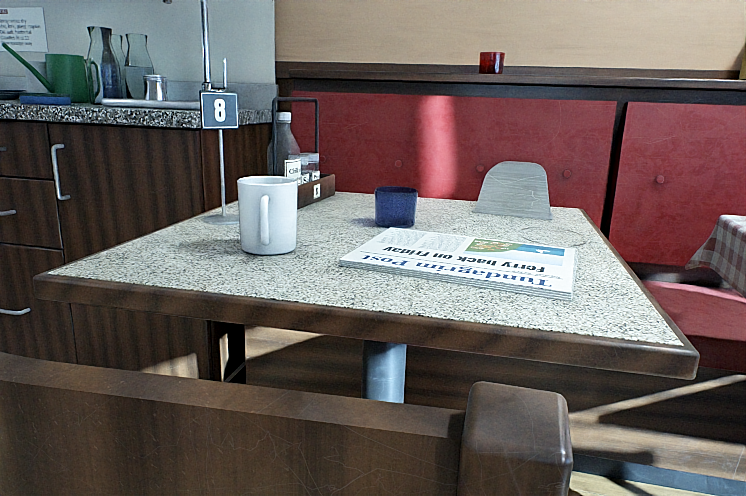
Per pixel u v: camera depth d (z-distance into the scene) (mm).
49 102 1494
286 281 625
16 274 1622
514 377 1383
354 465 170
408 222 947
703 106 1439
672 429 1323
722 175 1453
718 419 1291
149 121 1369
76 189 1495
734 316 1344
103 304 605
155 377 190
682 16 1510
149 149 1411
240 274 643
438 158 1614
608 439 1367
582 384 1346
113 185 1464
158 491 186
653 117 1467
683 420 1311
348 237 831
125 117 1381
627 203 1519
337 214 992
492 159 1580
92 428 184
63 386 183
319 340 1486
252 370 1563
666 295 1478
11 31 1967
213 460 179
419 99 1602
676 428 1320
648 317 555
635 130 1480
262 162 1759
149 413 178
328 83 1690
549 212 1052
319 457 171
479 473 149
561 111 1520
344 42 1739
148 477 185
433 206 1098
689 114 1450
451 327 524
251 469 177
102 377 189
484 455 147
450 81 1569
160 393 180
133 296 594
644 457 1358
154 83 1616
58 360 1671
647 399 1318
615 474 1430
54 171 1450
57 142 1470
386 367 902
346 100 1652
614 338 504
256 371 1560
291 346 1512
